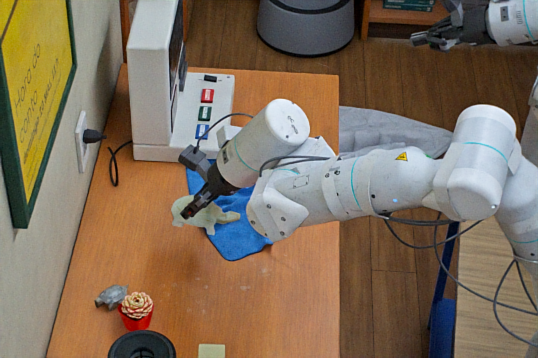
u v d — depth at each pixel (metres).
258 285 2.217
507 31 2.061
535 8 2.022
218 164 2.064
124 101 2.668
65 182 2.167
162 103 2.379
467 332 2.354
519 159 1.744
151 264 2.253
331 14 4.275
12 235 1.759
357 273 3.477
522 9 2.036
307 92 2.718
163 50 2.281
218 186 2.099
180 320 2.140
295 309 2.171
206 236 2.320
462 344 2.328
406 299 3.398
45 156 1.863
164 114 2.400
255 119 1.977
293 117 1.966
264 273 2.243
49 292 2.075
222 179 2.090
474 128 1.715
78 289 2.195
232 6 4.644
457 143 1.710
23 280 1.854
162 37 2.307
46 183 1.992
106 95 2.602
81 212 2.362
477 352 2.313
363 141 3.893
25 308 1.882
